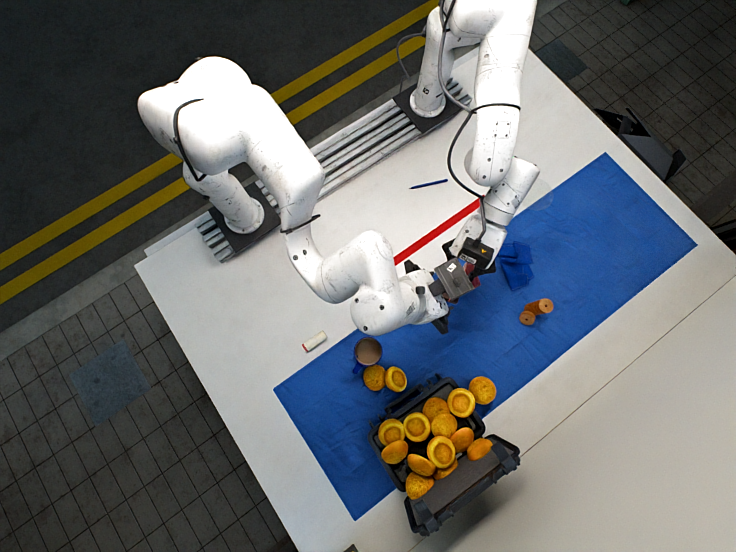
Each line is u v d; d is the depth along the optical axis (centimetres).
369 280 45.1
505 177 66.7
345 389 96.3
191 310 101.3
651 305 102.4
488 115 58.0
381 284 44.7
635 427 74.1
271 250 105.8
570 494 69.1
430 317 56.5
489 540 72.3
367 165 108.8
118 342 173.3
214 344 99.1
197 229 107.3
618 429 77.1
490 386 90.2
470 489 68.0
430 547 83.0
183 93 45.6
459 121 116.9
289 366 97.7
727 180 196.4
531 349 99.1
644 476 61.6
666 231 107.8
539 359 98.4
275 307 101.7
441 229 107.7
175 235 107.1
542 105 118.6
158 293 102.5
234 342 99.2
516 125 58.1
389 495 90.2
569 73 213.0
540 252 106.0
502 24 54.5
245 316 101.0
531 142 115.2
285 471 91.4
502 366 97.9
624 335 100.2
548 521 66.6
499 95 57.9
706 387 71.1
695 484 54.1
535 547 63.2
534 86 120.4
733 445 55.8
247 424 94.1
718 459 55.4
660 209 109.6
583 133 116.1
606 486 65.1
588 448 77.9
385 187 111.0
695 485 54.0
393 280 46.3
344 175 107.5
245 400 95.5
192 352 98.5
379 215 108.7
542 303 93.4
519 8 53.1
